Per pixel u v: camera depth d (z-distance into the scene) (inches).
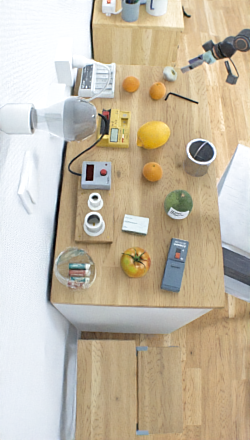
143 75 42.52
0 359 19.20
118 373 42.88
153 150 38.07
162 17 58.70
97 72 41.61
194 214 35.13
